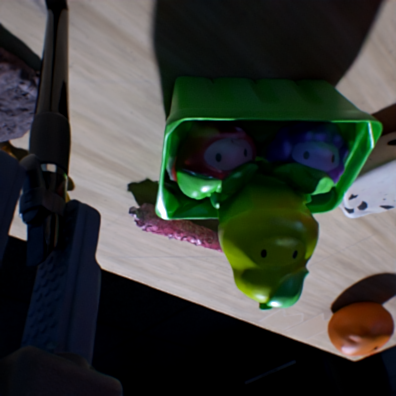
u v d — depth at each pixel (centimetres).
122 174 32.4
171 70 26.5
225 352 265.0
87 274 14.7
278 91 26.4
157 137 30.2
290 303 25.1
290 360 234.1
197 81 26.4
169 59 26.0
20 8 22.7
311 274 47.1
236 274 25.5
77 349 13.1
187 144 25.0
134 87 27.1
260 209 24.1
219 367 283.1
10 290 204.3
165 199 26.8
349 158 27.9
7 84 24.4
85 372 9.8
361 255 45.6
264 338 248.8
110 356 272.7
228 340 278.9
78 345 13.2
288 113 24.0
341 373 230.6
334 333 52.0
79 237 15.3
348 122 26.5
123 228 37.0
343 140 26.6
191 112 23.0
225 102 24.7
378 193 33.9
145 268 41.9
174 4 23.6
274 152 25.9
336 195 29.8
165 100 28.1
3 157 14.5
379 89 29.8
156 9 23.7
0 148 29.1
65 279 14.1
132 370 293.7
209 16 24.4
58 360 9.4
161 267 42.2
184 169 25.5
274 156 26.0
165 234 35.2
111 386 10.1
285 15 24.9
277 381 234.5
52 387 9.0
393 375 203.5
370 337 50.0
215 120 25.0
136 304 229.6
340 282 49.3
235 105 24.5
